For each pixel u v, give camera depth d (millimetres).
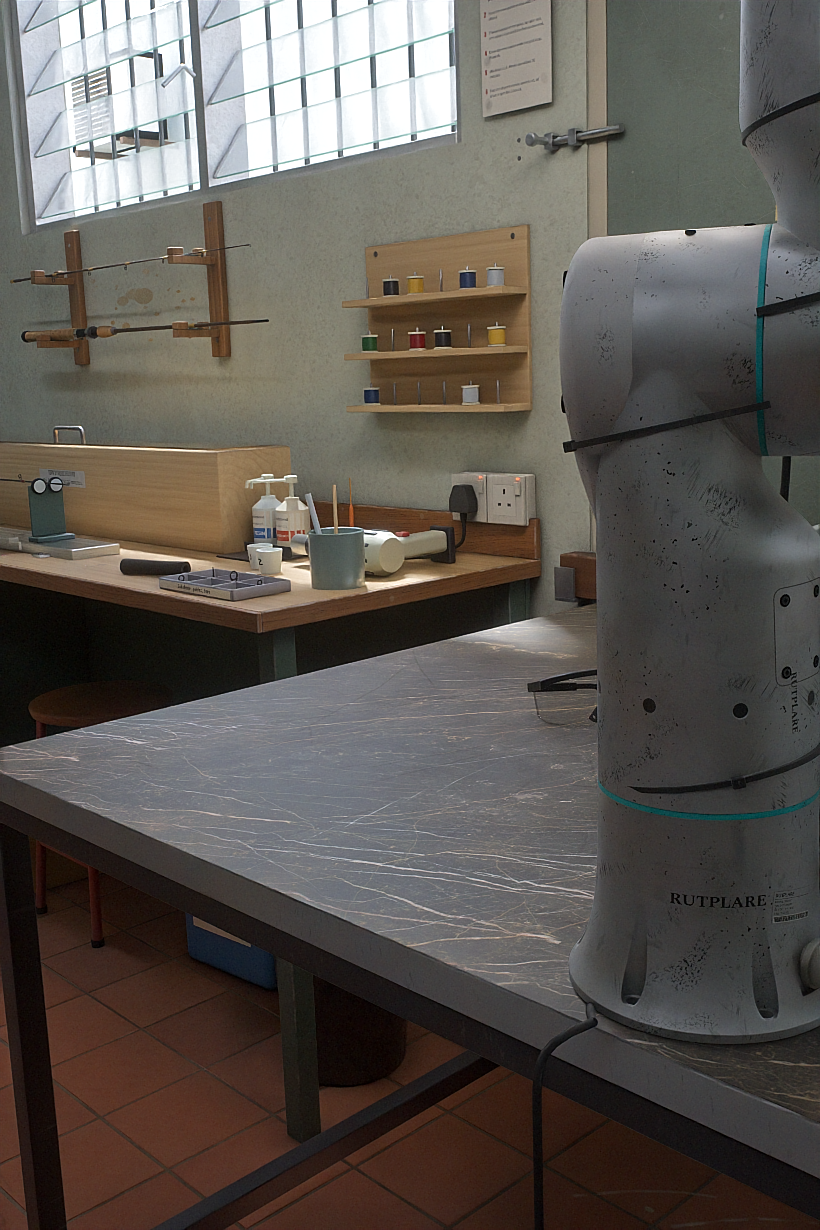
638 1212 1791
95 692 2814
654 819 685
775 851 679
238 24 2735
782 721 666
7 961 1277
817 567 667
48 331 3115
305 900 880
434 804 1065
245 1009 2403
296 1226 1787
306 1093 1967
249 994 2460
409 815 1041
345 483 2522
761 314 615
